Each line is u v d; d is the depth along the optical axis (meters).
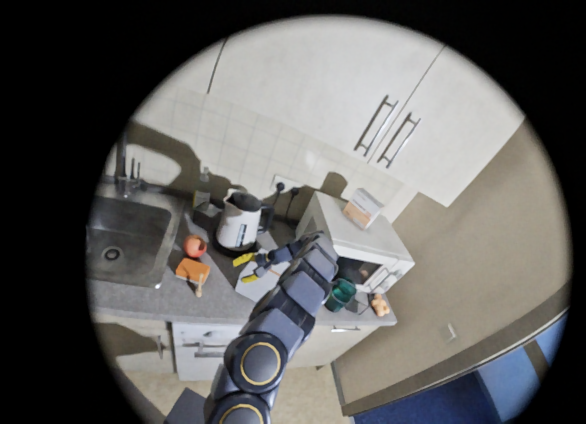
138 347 0.770
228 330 0.742
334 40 0.411
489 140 0.695
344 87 0.496
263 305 0.222
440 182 0.801
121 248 0.784
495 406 2.244
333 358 1.461
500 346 0.755
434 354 1.006
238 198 0.746
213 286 0.722
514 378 2.149
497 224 0.843
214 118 0.728
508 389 2.174
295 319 0.232
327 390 1.575
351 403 1.437
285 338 0.219
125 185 0.729
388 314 1.082
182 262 0.681
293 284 0.249
